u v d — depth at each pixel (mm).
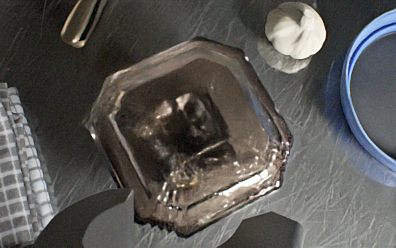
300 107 490
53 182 452
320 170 474
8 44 484
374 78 499
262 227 200
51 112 470
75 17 455
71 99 474
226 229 453
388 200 471
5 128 401
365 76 500
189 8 509
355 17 521
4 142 400
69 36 449
